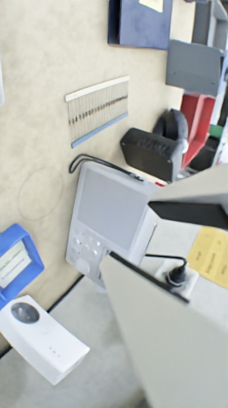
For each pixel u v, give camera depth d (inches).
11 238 6.81
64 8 4.41
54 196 8.85
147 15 6.69
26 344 7.06
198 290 15.06
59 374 6.23
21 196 7.20
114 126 10.28
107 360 10.81
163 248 18.31
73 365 7.33
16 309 9.16
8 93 4.86
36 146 6.78
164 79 12.41
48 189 8.33
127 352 11.31
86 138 8.79
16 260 7.96
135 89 10.20
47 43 4.88
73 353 7.50
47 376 6.51
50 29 4.61
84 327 12.56
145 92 11.20
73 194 10.01
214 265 16.86
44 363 6.58
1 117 5.08
